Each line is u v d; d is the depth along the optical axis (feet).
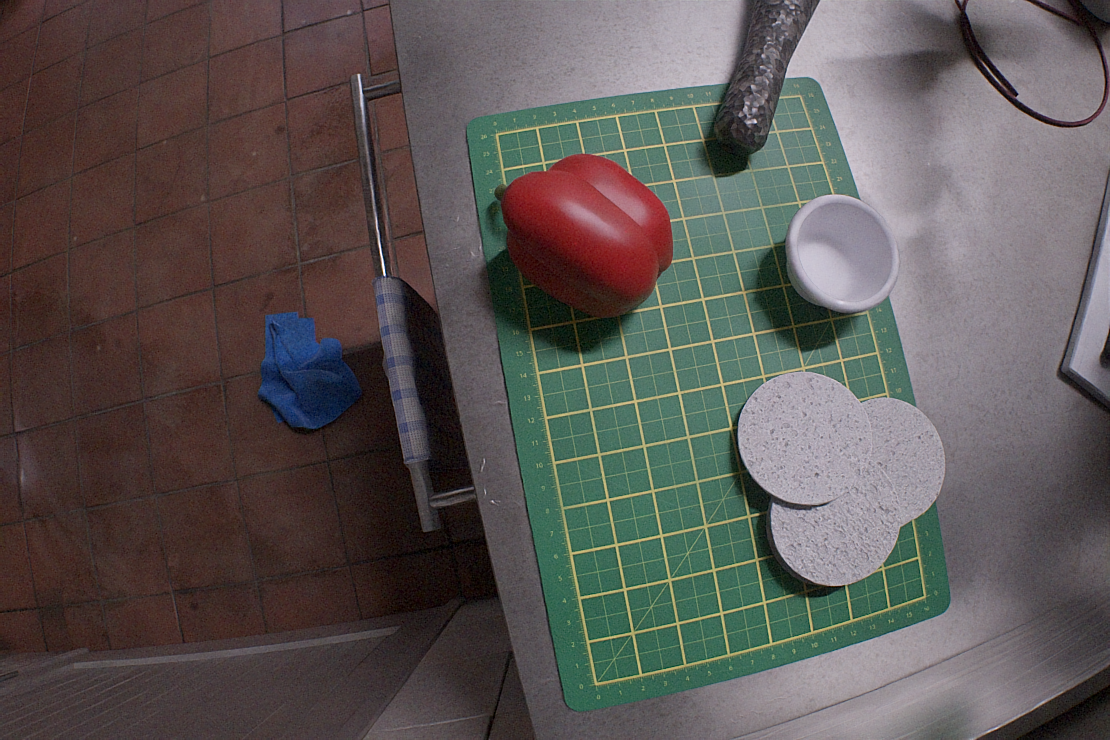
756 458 1.086
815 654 1.062
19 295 3.845
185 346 3.798
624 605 1.077
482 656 2.260
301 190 4.007
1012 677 0.891
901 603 1.080
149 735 1.813
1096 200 1.258
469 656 2.295
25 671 2.763
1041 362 1.180
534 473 1.118
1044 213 1.245
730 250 1.200
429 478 1.435
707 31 1.305
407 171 4.038
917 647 1.071
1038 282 1.213
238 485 3.653
